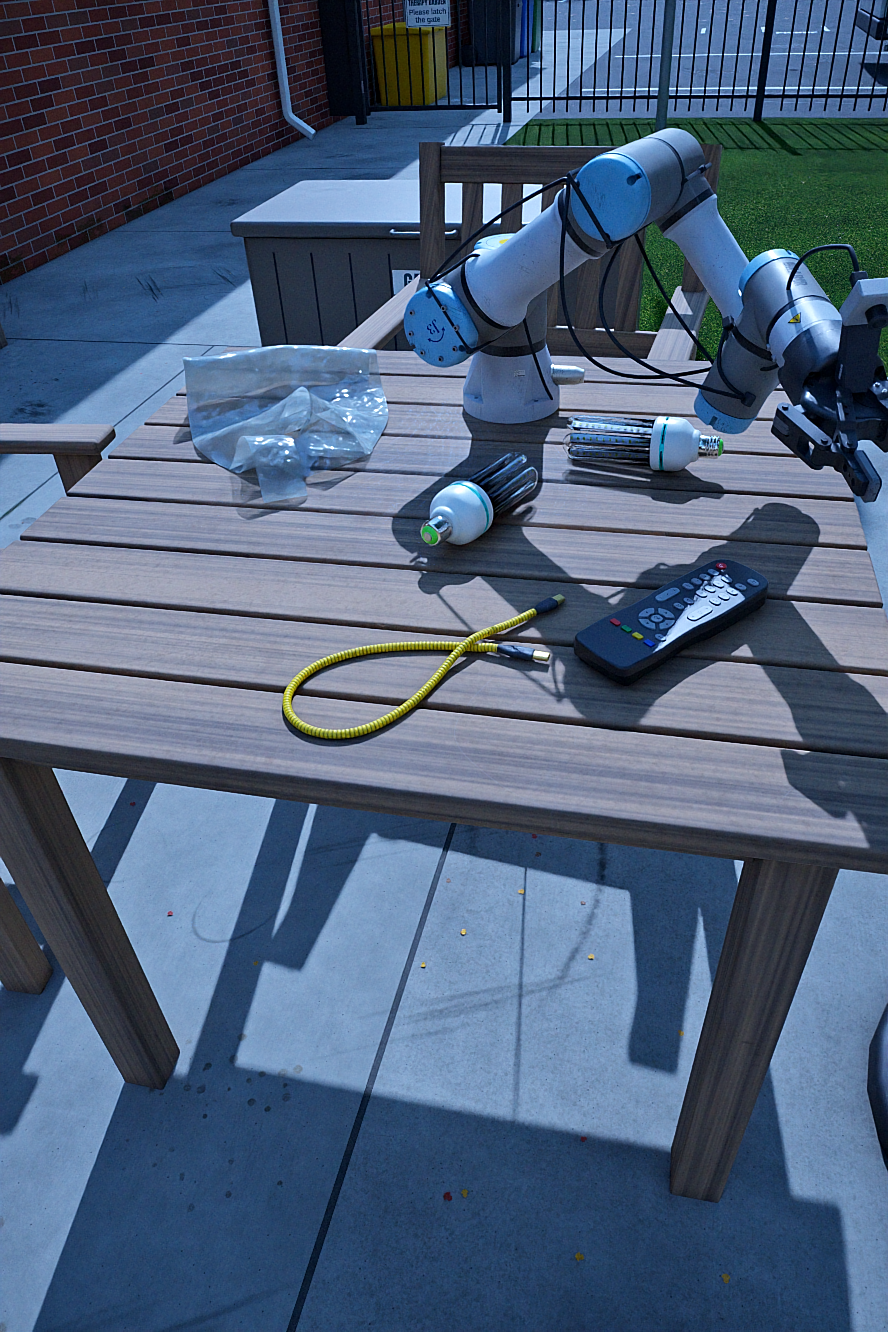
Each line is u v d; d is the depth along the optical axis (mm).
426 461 1093
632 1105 1190
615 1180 1118
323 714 743
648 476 1037
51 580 925
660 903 1438
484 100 8900
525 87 9575
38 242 4692
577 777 674
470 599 862
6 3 4253
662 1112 1181
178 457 1137
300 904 1471
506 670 776
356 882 1500
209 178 6240
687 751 690
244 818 1623
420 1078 1234
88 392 3271
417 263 2605
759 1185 1104
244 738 725
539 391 1163
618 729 722
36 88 4526
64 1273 1062
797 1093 1190
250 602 876
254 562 933
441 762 694
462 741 710
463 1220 1091
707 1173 1046
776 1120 1165
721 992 842
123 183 5320
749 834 625
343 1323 1012
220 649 819
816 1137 1145
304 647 815
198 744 722
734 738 703
